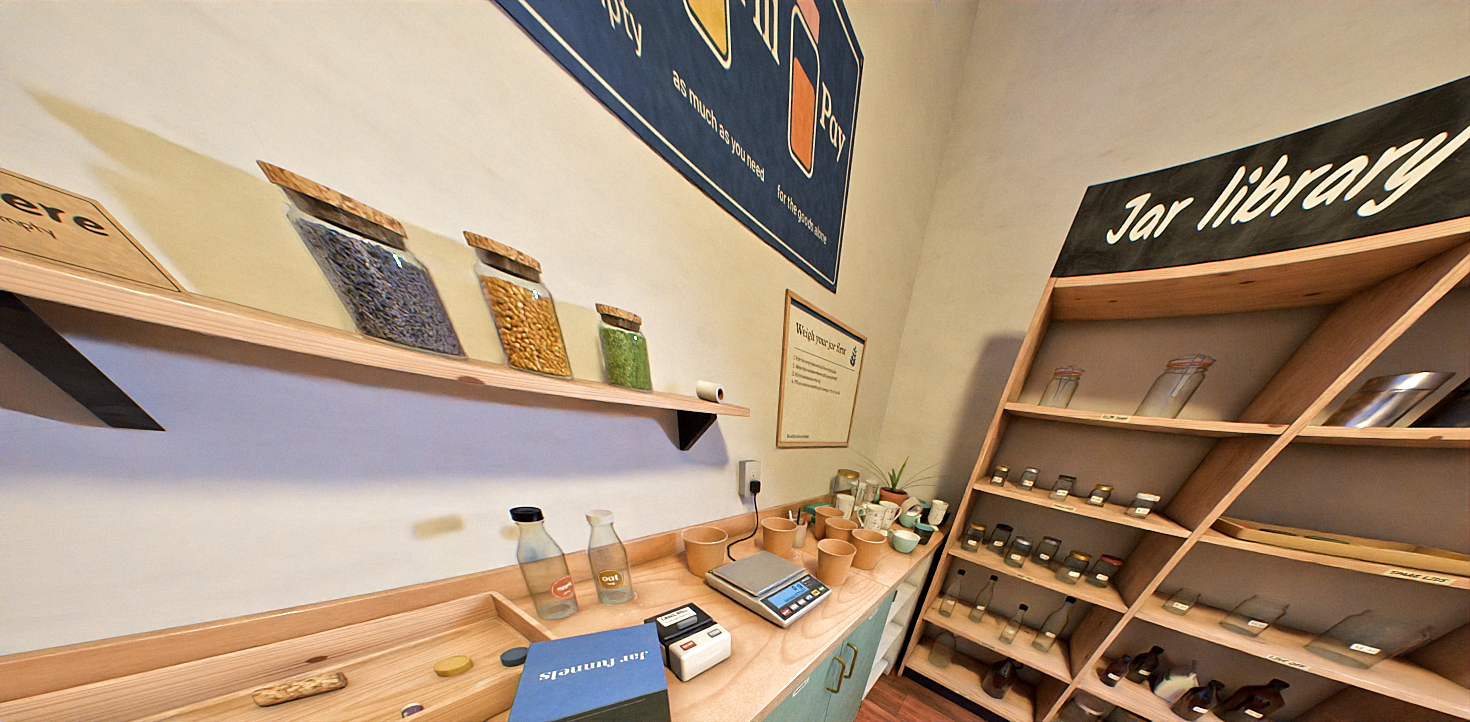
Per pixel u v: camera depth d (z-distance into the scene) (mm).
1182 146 1125
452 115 478
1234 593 1344
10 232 324
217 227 406
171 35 383
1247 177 872
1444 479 1089
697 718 506
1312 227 854
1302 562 1243
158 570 444
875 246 1231
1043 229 1302
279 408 450
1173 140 1130
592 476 723
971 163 1353
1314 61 1023
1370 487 1138
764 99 758
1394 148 804
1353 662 1123
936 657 1960
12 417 384
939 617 1706
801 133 849
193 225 400
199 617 470
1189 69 1097
